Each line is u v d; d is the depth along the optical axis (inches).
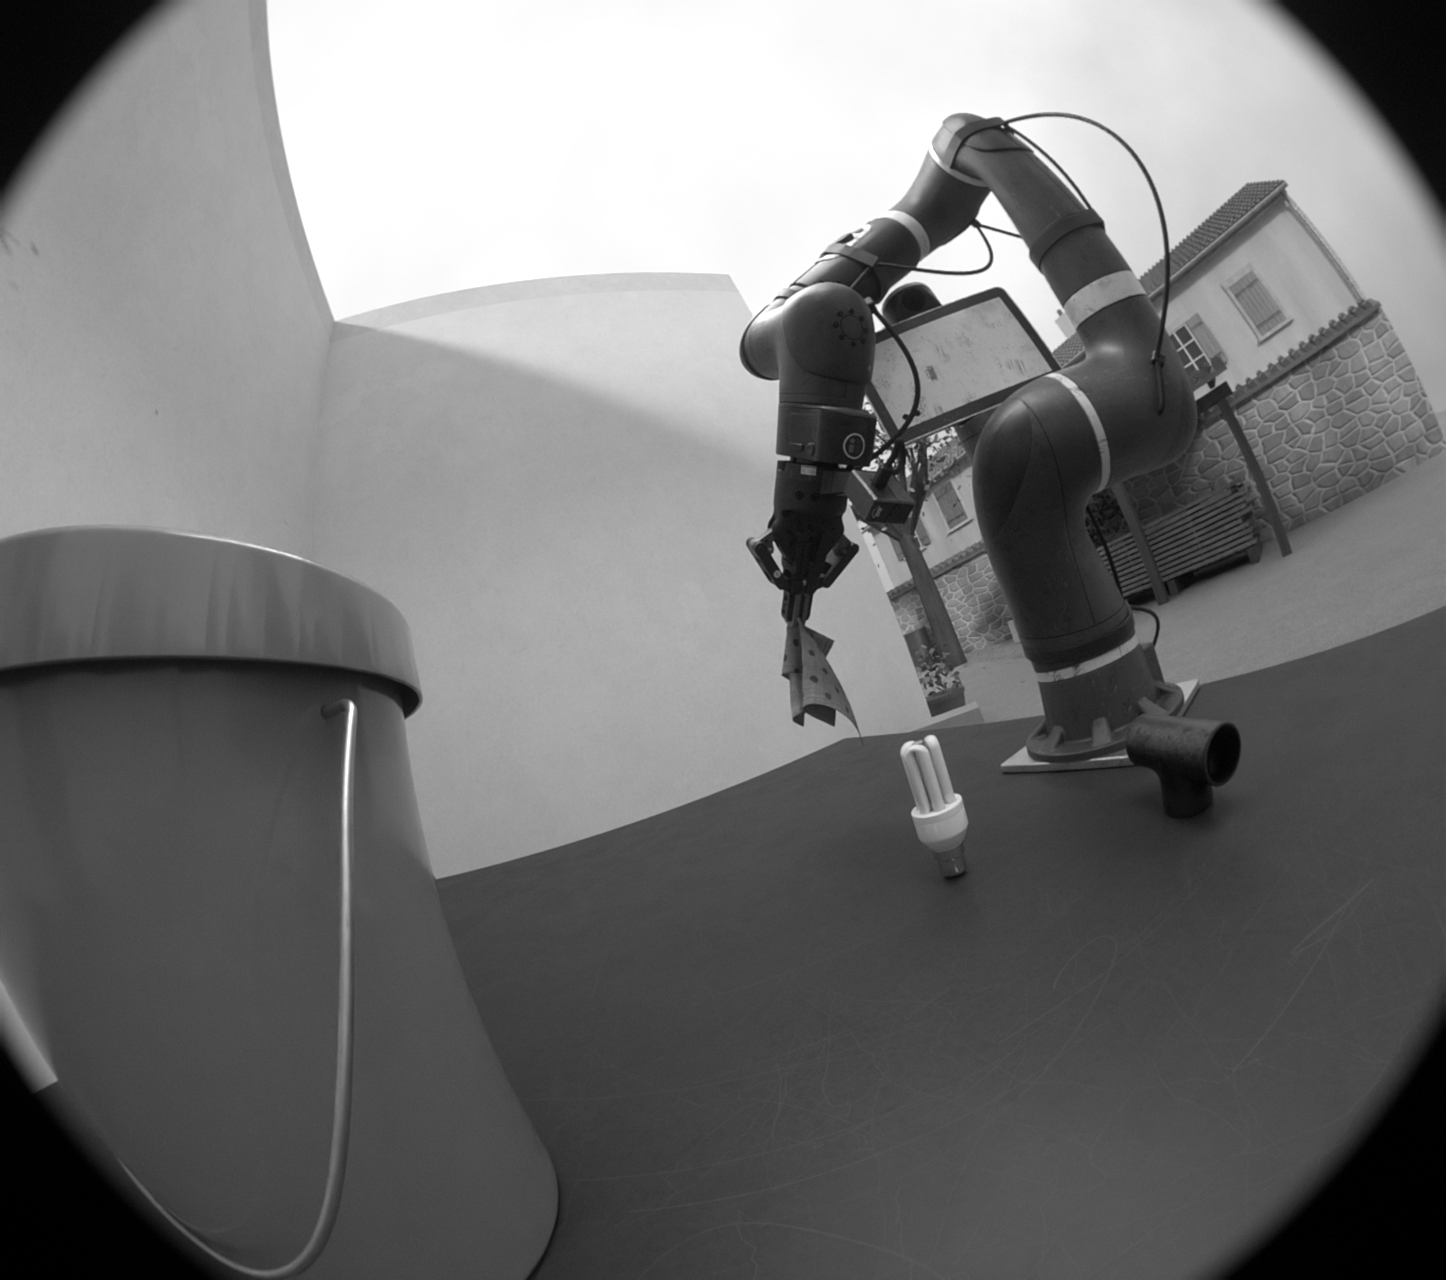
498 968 14.66
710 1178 4.10
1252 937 3.30
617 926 17.38
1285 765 6.17
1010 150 11.51
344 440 56.75
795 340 14.99
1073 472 13.87
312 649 3.84
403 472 58.81
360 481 56.30
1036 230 12.85
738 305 88.75
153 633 2.06
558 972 13.79
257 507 36.51
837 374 14.85
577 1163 4.61
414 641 53.89
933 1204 2.46
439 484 60.16
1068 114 7.74
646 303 81.40
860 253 18.19
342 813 3.20
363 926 3.60
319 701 4.12
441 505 59.52
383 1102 2.40
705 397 78.13
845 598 74.90
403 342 63.91
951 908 10.78
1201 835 6.92
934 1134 3.85
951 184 15.62
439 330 66.62
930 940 9.73
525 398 67.92
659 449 72.33
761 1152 4.57
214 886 2.13
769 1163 4.26
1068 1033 4.55
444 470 60.90
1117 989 4.78
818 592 73.64
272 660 3.28
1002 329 18.01
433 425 62.05
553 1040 9.32
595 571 63.93
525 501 63.52
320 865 3.39
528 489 64.12
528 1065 8.11
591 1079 7.46
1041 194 11.65
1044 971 6.49
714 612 67.50
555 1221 2.94
